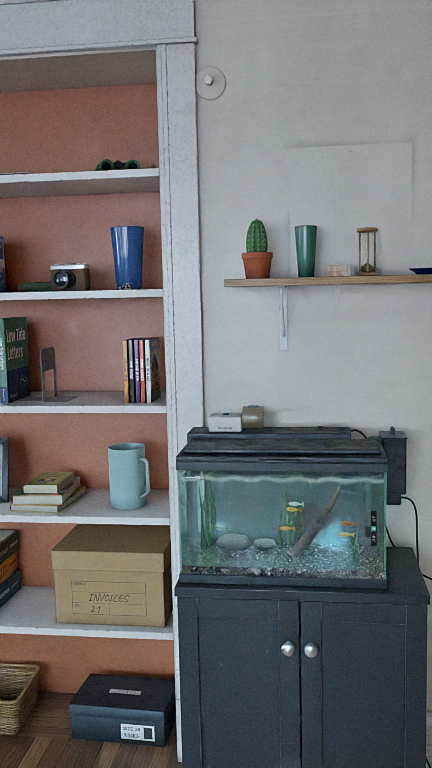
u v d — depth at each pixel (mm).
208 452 1859
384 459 1779
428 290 2045
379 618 1799
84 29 2067
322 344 2101
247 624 1853
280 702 1857
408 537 2132
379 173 2027
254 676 1867
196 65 2058
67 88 2439
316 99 2026
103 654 2658
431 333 2057
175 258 2108
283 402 2134
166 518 2226
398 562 1989
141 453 2321
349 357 2095
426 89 1986
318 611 1817
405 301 2057
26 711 2521
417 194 2020
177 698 2263
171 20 2034
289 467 1812
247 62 2039
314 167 2048
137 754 2325
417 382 2078
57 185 2250
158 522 2231
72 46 2069
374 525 1804
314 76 2020
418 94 1990
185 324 2126
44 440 2594
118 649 2648
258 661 1861
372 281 1868
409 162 2013
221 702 1886
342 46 2002
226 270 2112
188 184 2079
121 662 2652
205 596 1847
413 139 2005
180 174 2079
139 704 2390
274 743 1880
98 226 2481
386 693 1826
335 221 2057
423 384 2076
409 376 2079
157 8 2035
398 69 1989
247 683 1871
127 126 2430
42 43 2087
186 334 2129
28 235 2516
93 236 2487
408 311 2059
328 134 2033
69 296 2186
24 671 2643
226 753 1901
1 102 2476
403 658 1810
